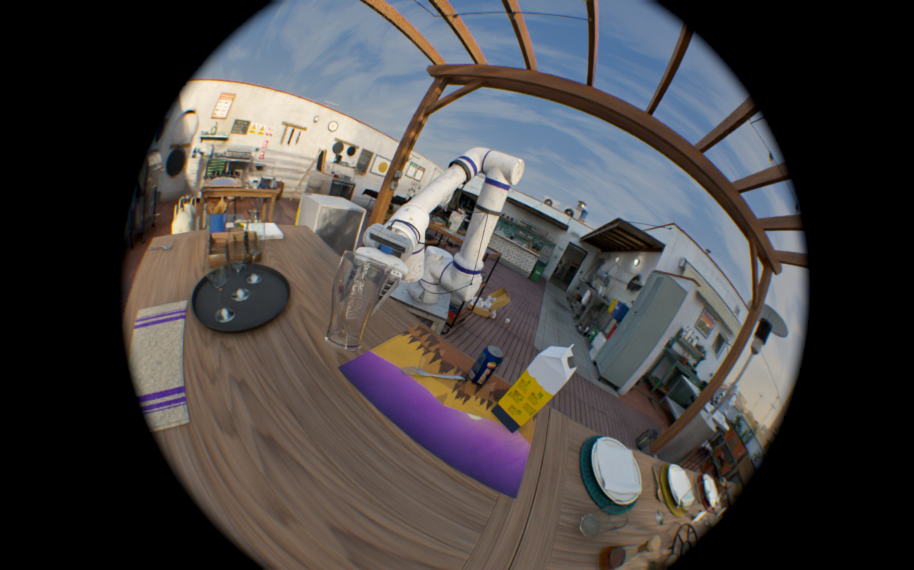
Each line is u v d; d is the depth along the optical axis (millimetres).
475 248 935
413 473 271
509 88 1249
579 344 3441
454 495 253
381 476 240
